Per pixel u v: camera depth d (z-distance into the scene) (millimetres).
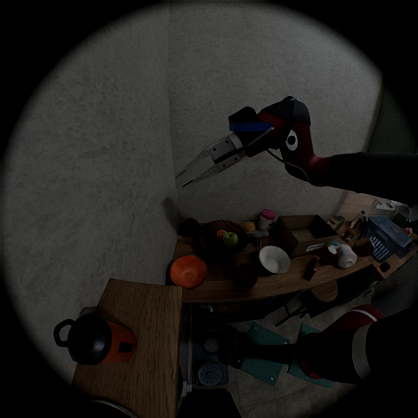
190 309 980
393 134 263
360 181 146
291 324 913
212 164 570
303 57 245
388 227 545
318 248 561
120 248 199
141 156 265
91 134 112
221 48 258
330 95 330
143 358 84
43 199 63
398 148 259
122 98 149
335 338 133
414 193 66
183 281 456
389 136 291
